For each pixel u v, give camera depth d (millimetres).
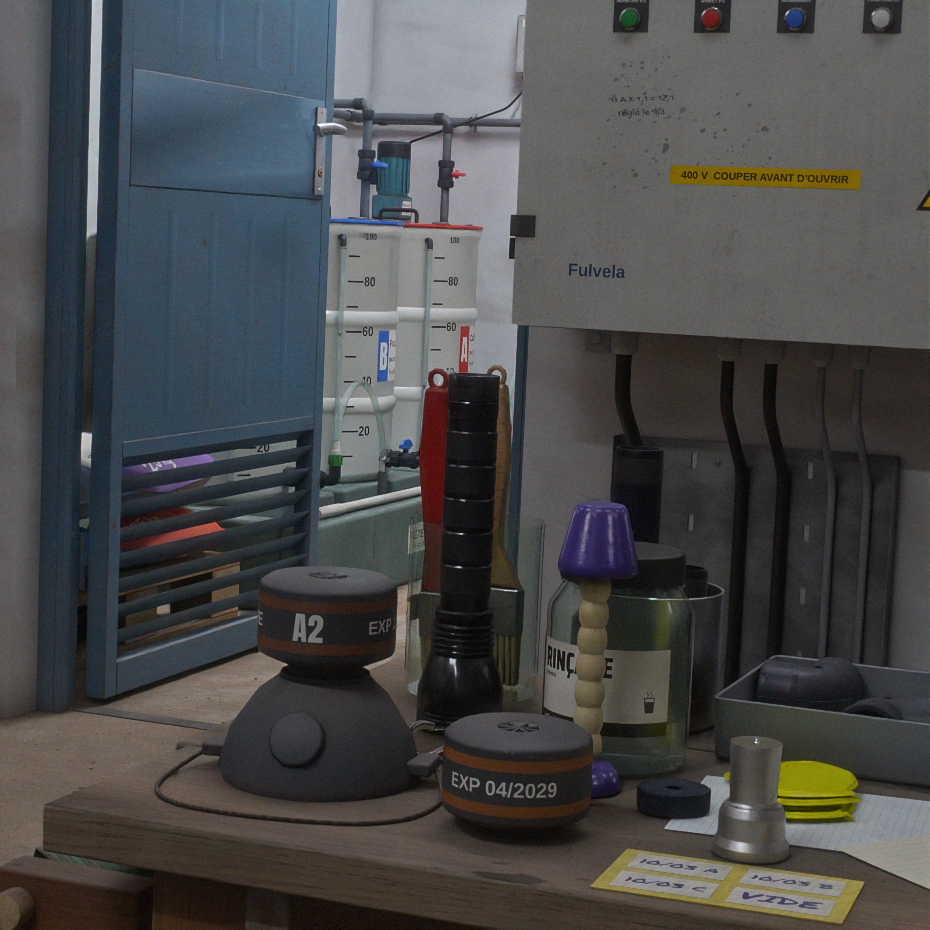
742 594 3022
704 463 3028
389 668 1535
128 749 3356
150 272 3678
